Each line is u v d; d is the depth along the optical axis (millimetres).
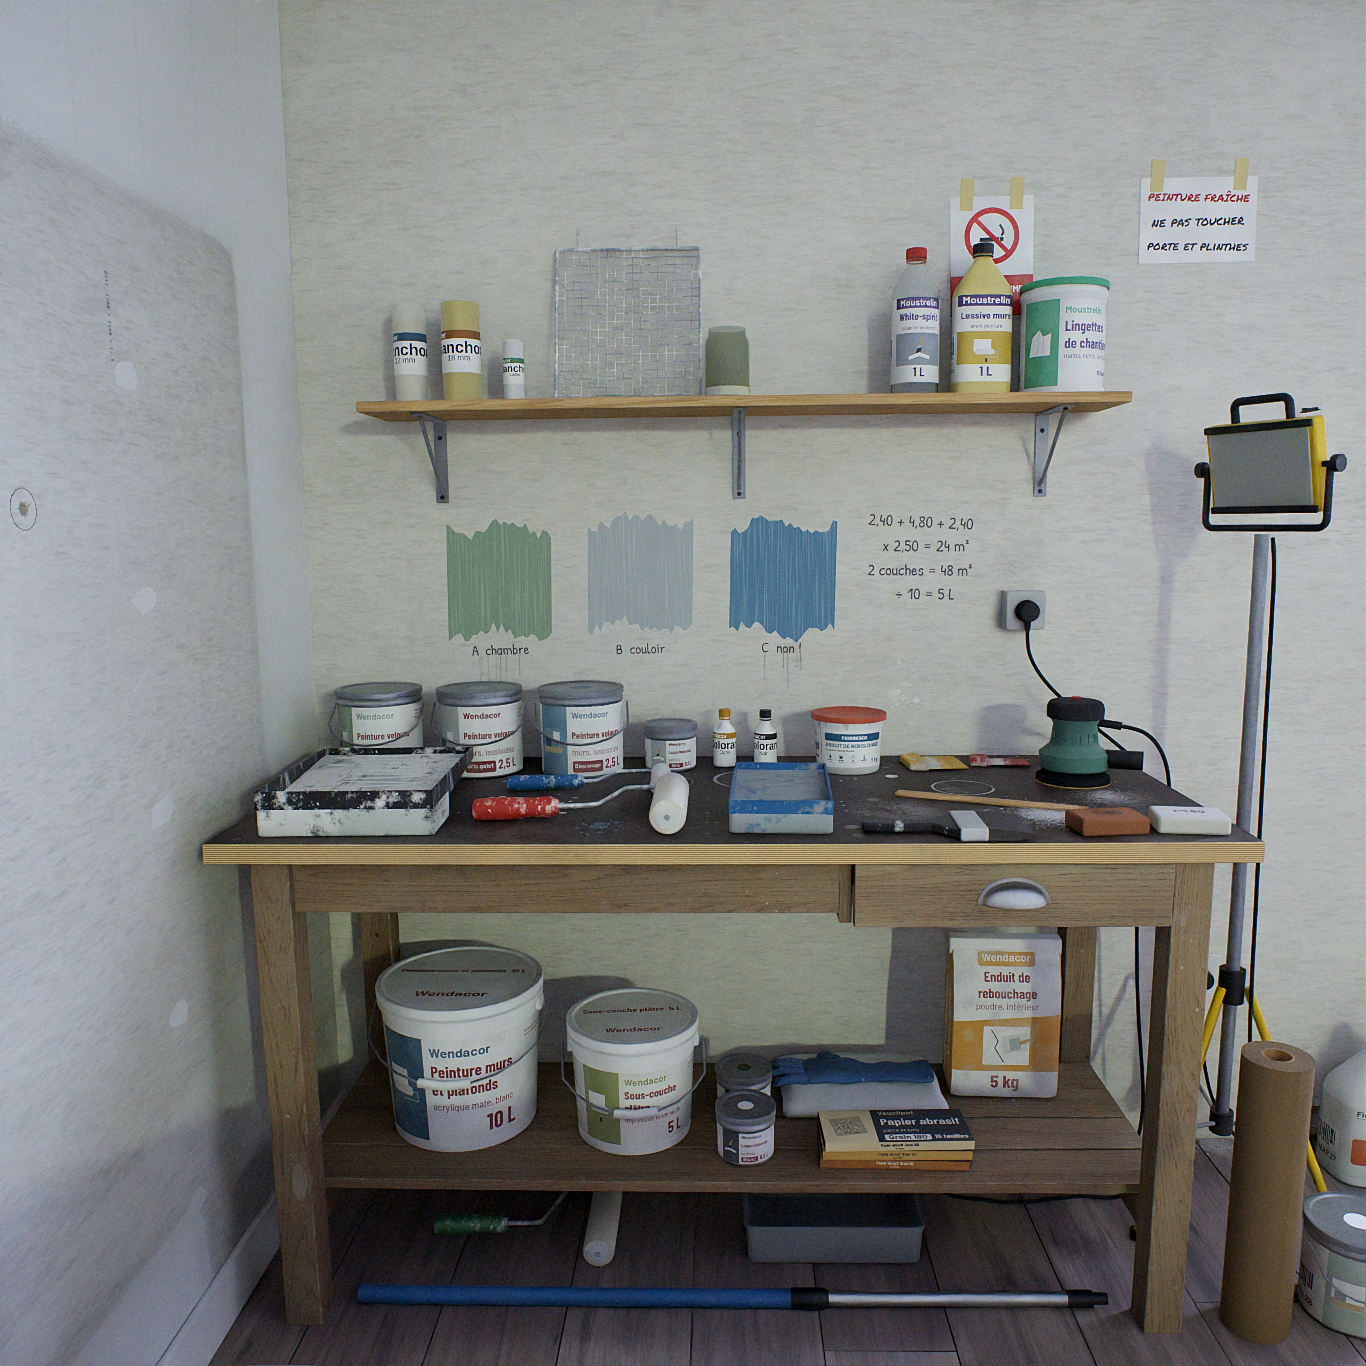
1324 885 2148
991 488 2054
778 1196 2047
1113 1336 1682
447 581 2110
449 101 1980
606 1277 1835
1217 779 2123
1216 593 2070
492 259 2019
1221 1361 1625
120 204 1443
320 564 2113
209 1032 1688
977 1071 1966
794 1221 1974
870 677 2113
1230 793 2126
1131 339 2006
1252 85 1935
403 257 2023
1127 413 2026
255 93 1868
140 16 1488
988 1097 1980
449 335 1926
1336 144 1945
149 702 1518
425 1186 1750
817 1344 1677
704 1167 1774
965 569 2077
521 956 1996
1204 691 2098
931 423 2039
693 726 2005
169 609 1575
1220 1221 1957
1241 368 2008
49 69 1283
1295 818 2129
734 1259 1878
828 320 2018
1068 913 1581
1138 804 1736
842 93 1958
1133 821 1558
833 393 2037
